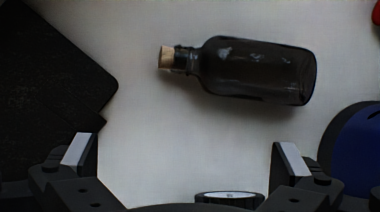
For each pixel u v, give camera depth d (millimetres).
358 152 404
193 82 448
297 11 460
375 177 382
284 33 458
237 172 451
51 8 434
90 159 208
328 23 463
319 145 458
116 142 439
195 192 447
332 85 463
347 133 427
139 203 441
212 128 449
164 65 420
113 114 439
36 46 418
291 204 153
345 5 465
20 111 416
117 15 441
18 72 417
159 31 445
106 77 425
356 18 466
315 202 155
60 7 435
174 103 446
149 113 443
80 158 195
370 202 177
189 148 447
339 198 177
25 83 417
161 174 444
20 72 417
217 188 449
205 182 448
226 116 451
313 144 460
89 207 145
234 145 451
